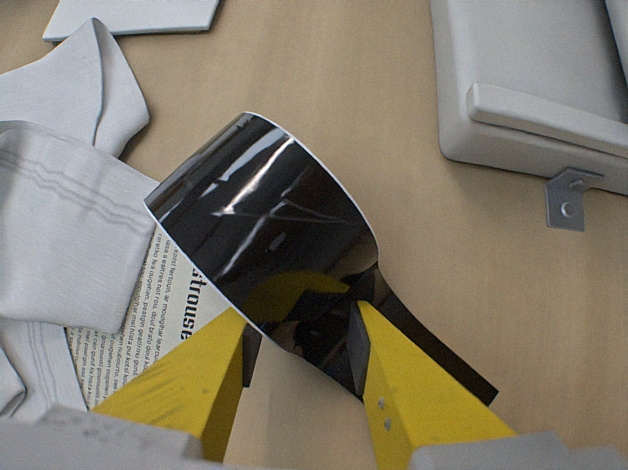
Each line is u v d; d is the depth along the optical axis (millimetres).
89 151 152
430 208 165
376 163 169
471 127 137
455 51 145
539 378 149
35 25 187
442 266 159
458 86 141
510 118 124
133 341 148
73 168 150
